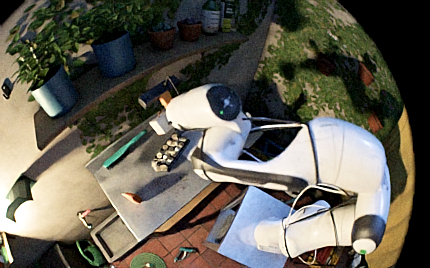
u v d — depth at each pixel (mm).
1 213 402
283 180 219
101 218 1315
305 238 347
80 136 593
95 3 203
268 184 252
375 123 371
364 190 121
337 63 493
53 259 869
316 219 340
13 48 109
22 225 582
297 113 1161
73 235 1141
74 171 709
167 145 836
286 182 217
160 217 726
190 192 767
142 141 877
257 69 1194
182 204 747
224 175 311
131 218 725
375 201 104
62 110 318
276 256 679
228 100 265
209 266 1338
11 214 364
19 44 121
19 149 380
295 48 727
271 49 914
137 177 800
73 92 322
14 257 598
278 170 226
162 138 881
